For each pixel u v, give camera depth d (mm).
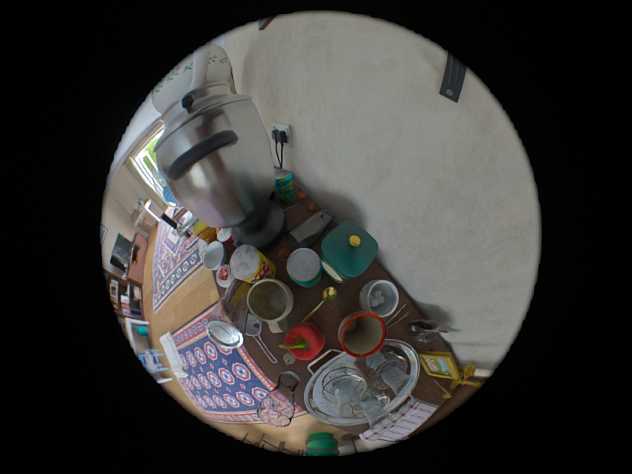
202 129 52
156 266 831
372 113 115
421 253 186
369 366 166
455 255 118
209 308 802
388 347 190
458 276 118
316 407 91
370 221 275
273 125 336
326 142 231
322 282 287
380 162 167
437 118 54
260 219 261
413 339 191
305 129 250
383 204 215
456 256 117
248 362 584
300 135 281
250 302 186
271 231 290
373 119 122
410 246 205
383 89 73
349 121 154
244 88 286
